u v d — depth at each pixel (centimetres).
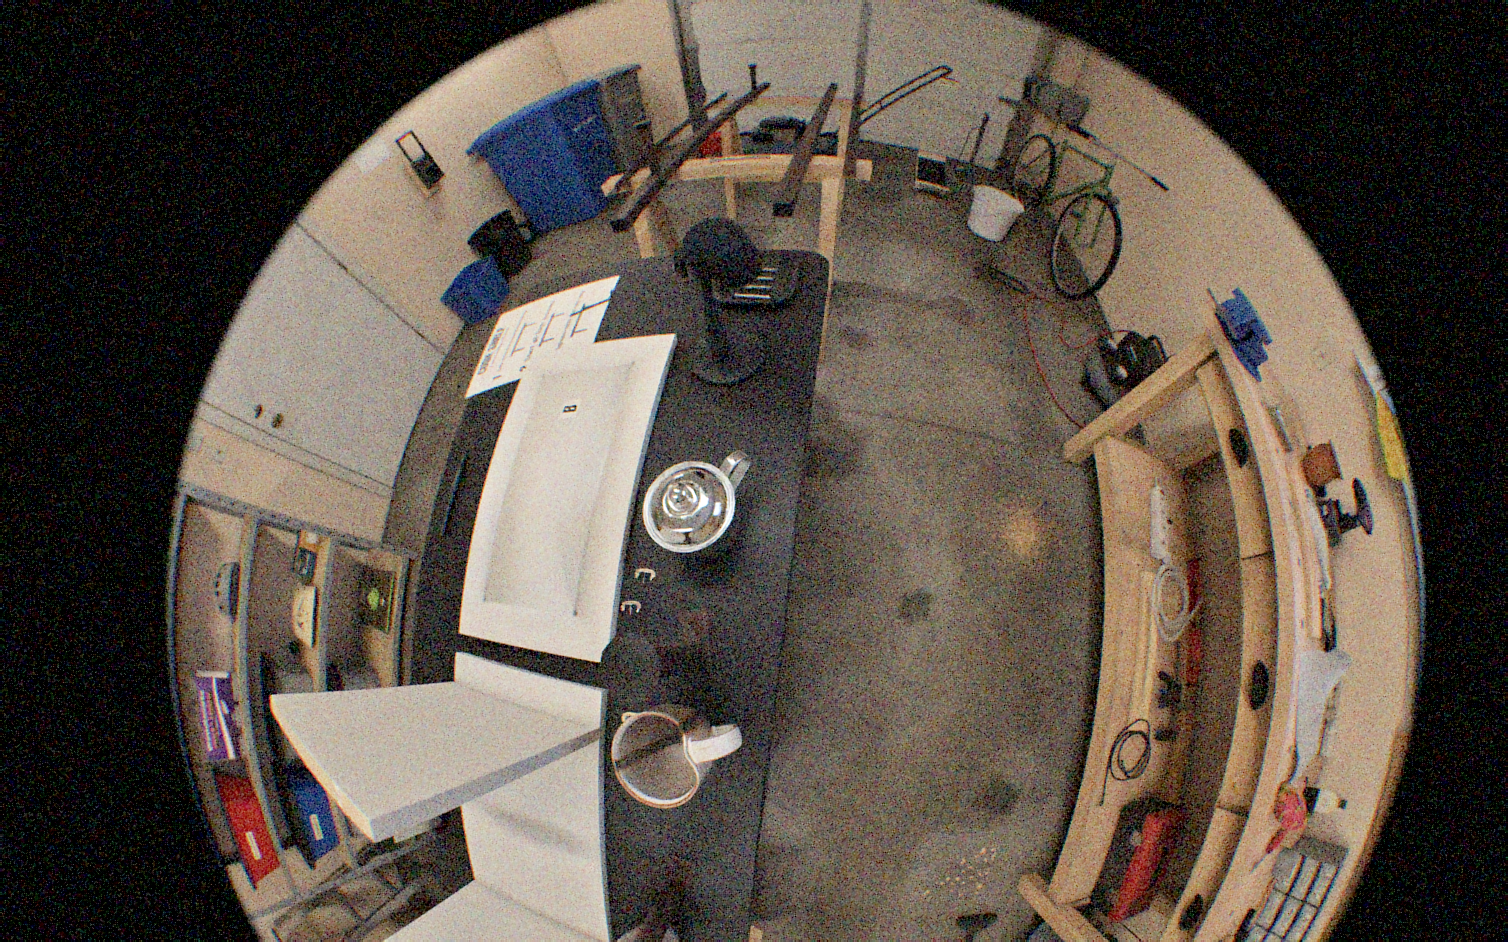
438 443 124.8
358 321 58.3
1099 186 58.3
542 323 46.1
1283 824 18.5
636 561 42.1
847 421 120.8
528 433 42.3
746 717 40.5
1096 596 114.6
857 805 110.2
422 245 68.5
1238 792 34.7
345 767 11.2
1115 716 87.0
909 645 114.3
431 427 126.0
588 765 38.6
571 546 40.8
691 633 41.1
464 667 39.7
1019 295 127.3
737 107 57.1
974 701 112.4
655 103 98.3
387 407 102.5
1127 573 90.6
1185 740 81.5
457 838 38.9
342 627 97.7
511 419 42.6
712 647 41.2
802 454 42.9
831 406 121.3
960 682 113.0
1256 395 30.0
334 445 75.3
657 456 43.2
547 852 37.5
